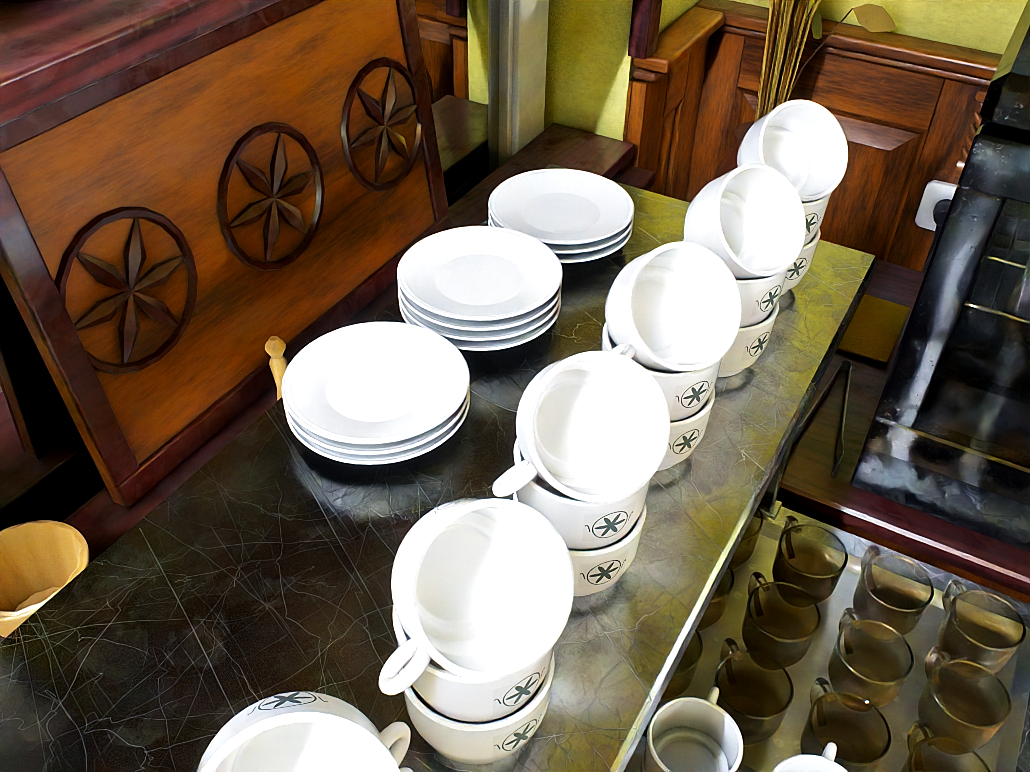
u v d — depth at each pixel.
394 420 0.709
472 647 0.484
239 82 0.880
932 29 1.438
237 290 0.938
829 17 1.504
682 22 1.482
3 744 0.543
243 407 0.975
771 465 0.724
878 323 1.455
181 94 0.827
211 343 0.924
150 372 0.867
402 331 0.780
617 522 0.562
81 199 0.765
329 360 0.758
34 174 0.725
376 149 1.074
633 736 0.555
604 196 0.959
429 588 0.491
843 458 1.249
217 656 0.589
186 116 0.837
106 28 0.513
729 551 0.665
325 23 0.960
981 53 1.404
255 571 0.640
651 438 0.560
